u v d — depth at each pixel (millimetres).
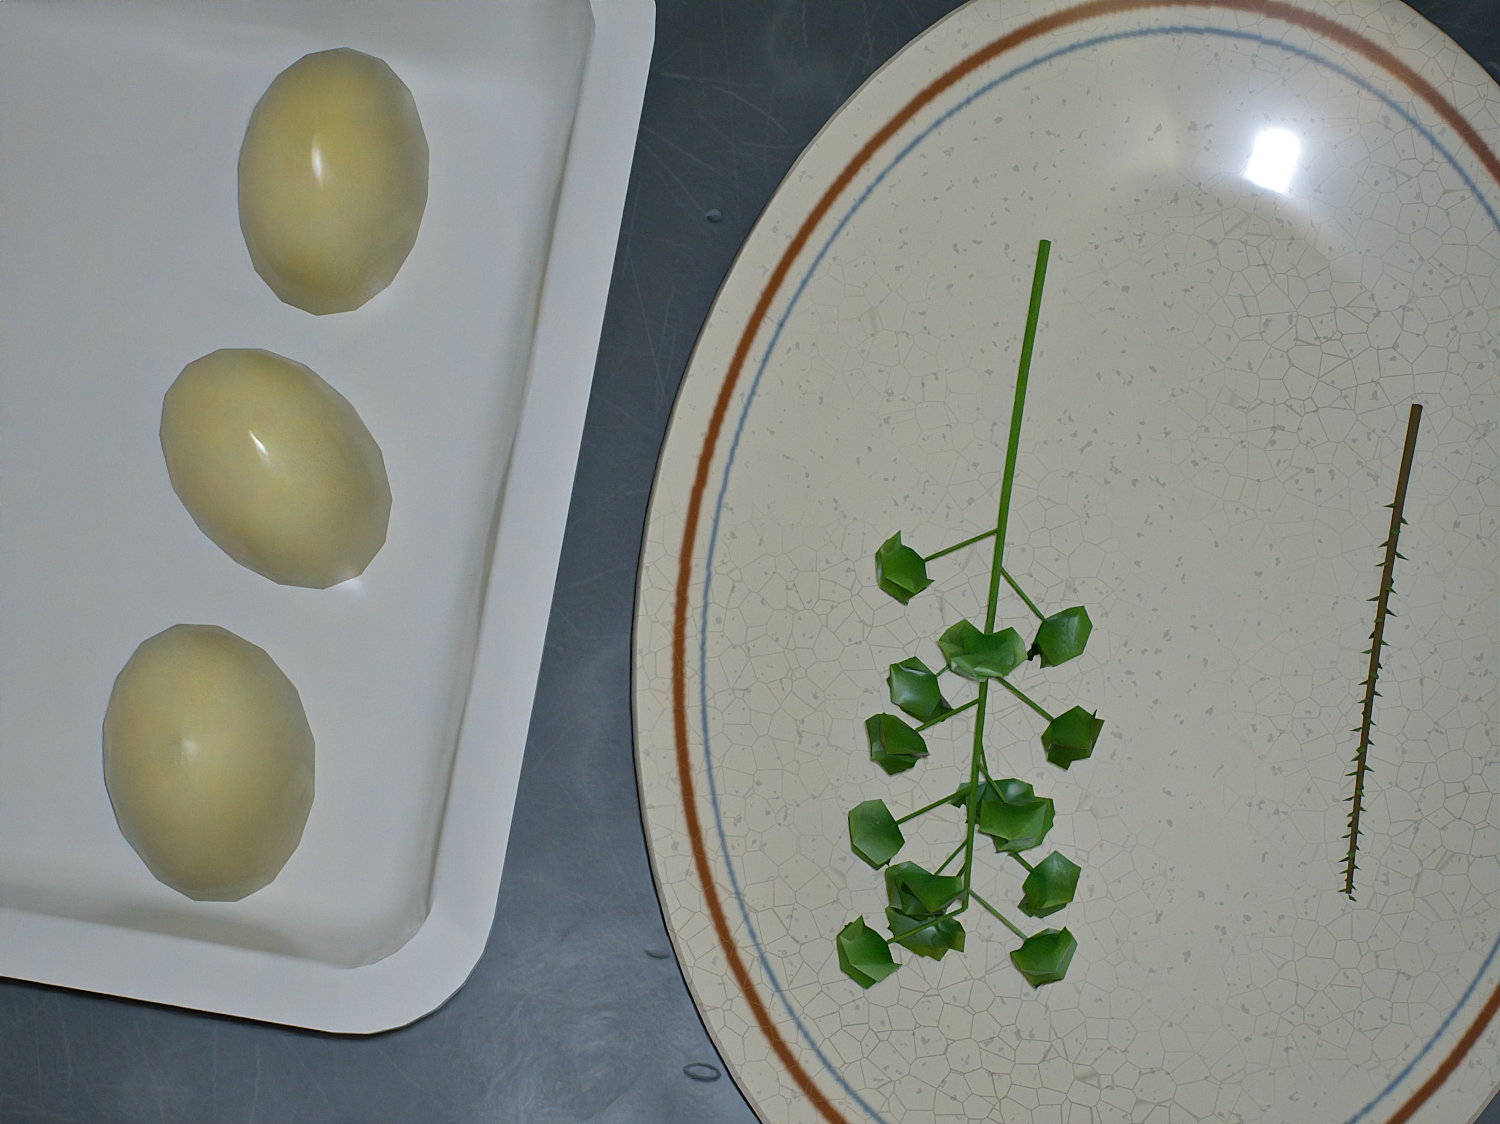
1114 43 826
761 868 792
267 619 814
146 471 821
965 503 816
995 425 820
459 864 749
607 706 816
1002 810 779
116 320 828
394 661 812
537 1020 803
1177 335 824
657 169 840
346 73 806
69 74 840
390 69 827
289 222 800
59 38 841
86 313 829
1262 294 825
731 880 789
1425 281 821
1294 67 825
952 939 794
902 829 802
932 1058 787
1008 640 785
